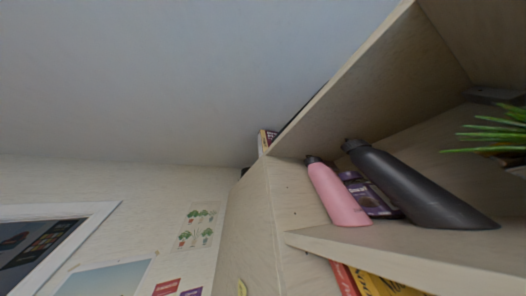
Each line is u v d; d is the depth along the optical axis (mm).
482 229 101
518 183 150
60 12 235
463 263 56
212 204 778
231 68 349
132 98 409
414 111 210
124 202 638
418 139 240
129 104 429
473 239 84
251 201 325
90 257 468
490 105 178
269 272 166
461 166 189
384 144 290
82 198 595
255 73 367
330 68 371
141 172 791
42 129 503
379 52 123
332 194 204
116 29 261
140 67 329
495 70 128
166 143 666
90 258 466
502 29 88
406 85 161
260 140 509
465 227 105
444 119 217
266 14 259
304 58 341
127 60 313
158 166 865
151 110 460
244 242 288
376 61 130
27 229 1375
